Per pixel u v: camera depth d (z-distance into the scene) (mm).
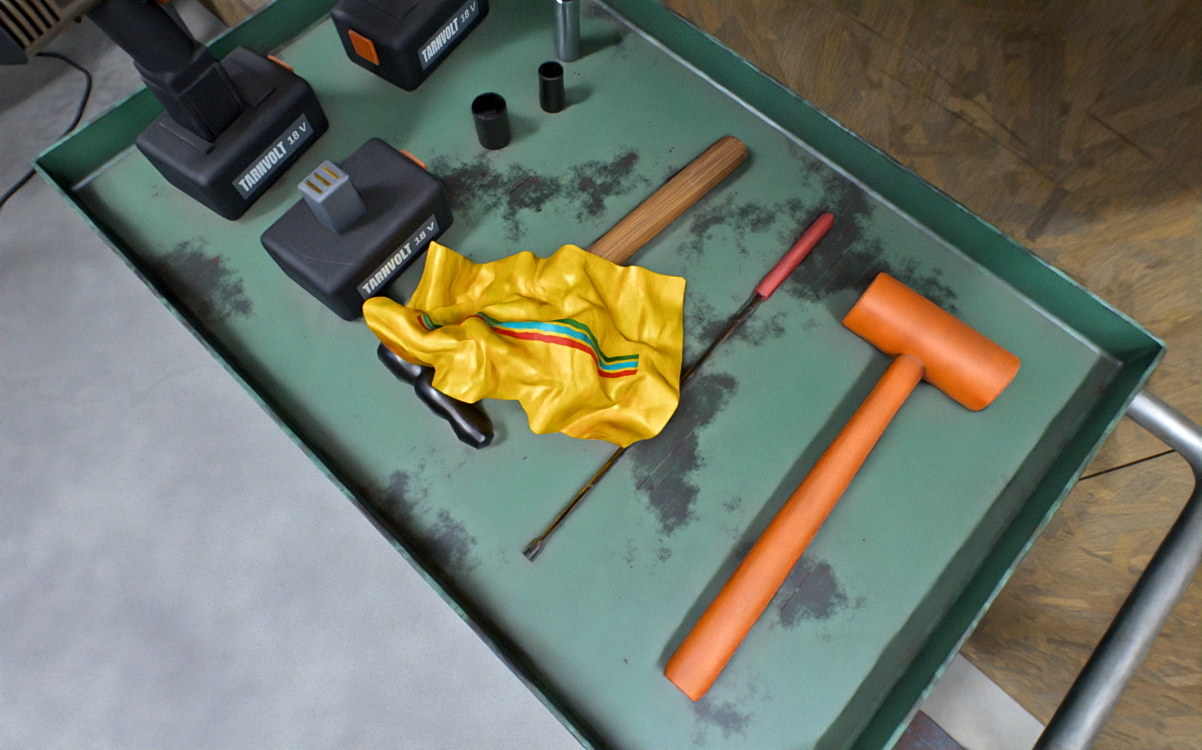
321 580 1293
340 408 494
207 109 490
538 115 590
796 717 425
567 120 589
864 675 434
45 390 1423
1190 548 435
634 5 609
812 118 556
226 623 1264
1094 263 508
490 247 543
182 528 1325
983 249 527
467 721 1210
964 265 541
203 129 496
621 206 558
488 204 557
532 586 451
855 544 463
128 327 1476
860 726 423
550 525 459
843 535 465
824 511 446
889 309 476
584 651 437
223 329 515
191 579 1291
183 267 534
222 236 544
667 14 588
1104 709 402
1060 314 519
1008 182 511
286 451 1382
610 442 487
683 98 598
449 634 1261
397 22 552
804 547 441
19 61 369
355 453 482
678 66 611
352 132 582
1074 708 405
